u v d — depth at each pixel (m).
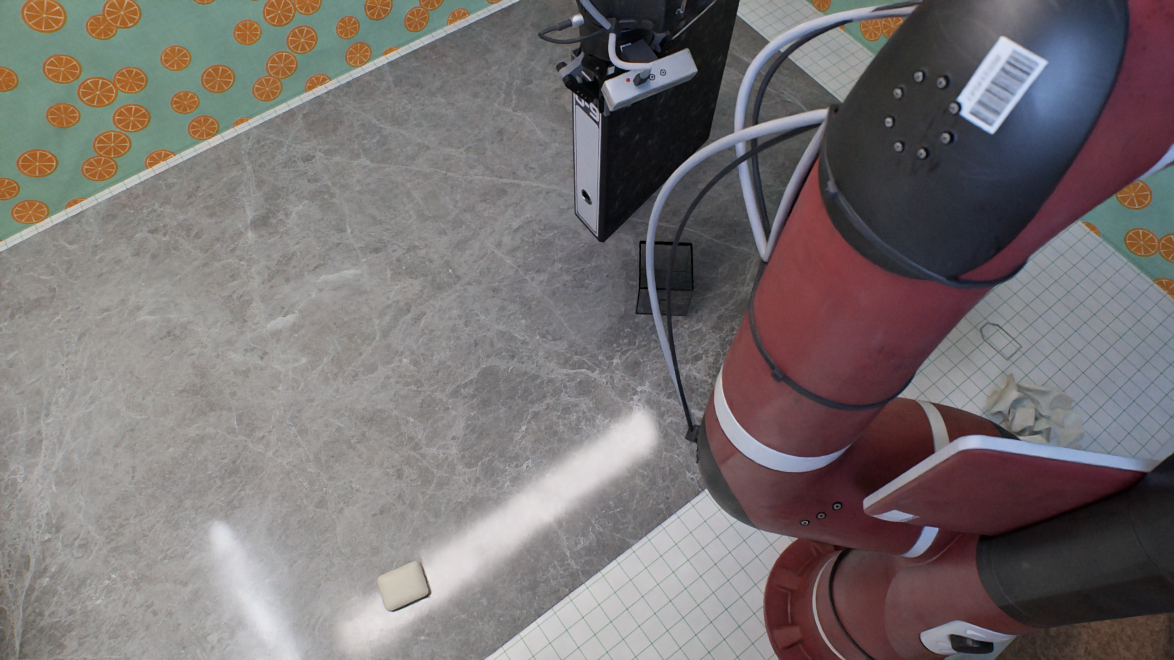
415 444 0.930
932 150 0.251
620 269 1.058
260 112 1.186
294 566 0.856
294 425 0.938
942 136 0.245
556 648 0.824
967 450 0.365
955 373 0.994
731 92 1.227
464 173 1.135
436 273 1.049
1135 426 0.962
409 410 0.951
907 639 0.620
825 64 1.268
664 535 0.885
